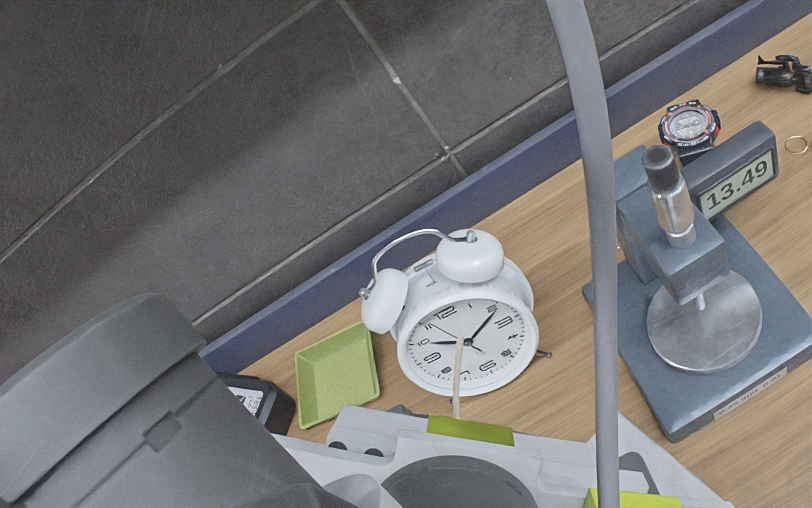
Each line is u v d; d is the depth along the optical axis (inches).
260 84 19.39
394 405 22.13
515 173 23.47
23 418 2.74
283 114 20.35
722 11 21.80
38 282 22.00
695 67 22.16
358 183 23.08
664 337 16.96
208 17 17.44
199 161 20.65
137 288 23.56
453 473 6.96
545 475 7.78
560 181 23.80
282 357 26.22
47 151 18.70
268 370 26.22
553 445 8.71
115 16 16.57
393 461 7.51
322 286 24.80
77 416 2.87
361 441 8.02
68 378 2.93
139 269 22.97
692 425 15.79
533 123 23.29
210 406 3.60
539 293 21.62
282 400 23.54
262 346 26.25
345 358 24.16
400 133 22.09
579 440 18.09
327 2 18.15
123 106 18.52
